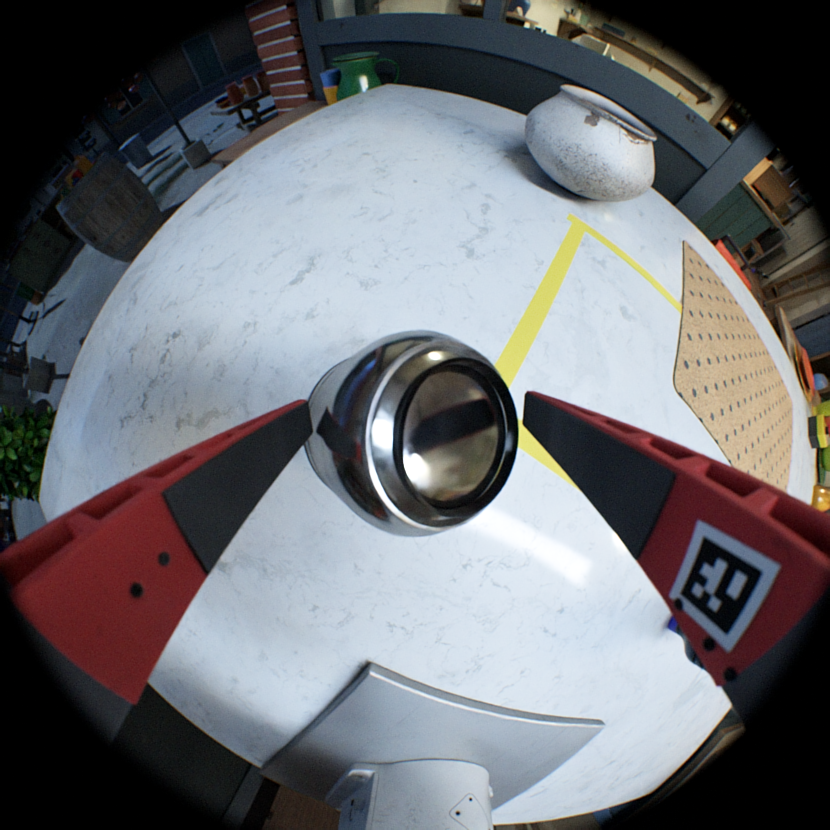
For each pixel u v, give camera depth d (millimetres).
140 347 195
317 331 200
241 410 188
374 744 129
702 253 251
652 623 163
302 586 169
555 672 158
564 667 159
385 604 169
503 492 184
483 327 203
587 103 109
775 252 1121
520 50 184
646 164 137
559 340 204
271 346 197
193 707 129
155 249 219
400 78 358
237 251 214
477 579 174
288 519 177
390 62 289
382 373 81
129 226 971
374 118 268
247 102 1078
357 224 219
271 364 195
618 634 163
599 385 199
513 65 232
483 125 271
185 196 1348
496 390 103
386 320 202
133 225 1000
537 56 183
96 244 835
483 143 257
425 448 84
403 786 94
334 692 152
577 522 181
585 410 66
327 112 277
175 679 136
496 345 201
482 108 289
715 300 229
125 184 719
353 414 79
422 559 175
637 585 172
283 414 78
